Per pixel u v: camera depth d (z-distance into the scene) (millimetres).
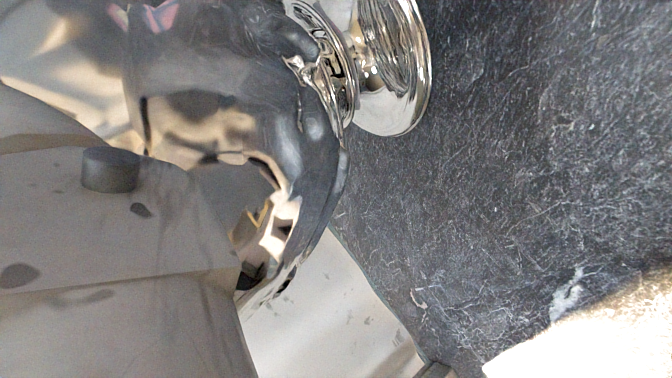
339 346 457
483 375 360
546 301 224
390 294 451
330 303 468
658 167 133
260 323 433
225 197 106
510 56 155
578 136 151
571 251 187
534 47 145
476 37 163
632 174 142
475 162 208
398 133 241
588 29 127
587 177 157
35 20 80
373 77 210
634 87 125
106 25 87
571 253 187
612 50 124
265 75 115
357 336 466
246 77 110
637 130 132
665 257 149
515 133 175
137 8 92
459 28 168
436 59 189
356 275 488
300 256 164
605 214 160
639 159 137
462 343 359
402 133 240
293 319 444
